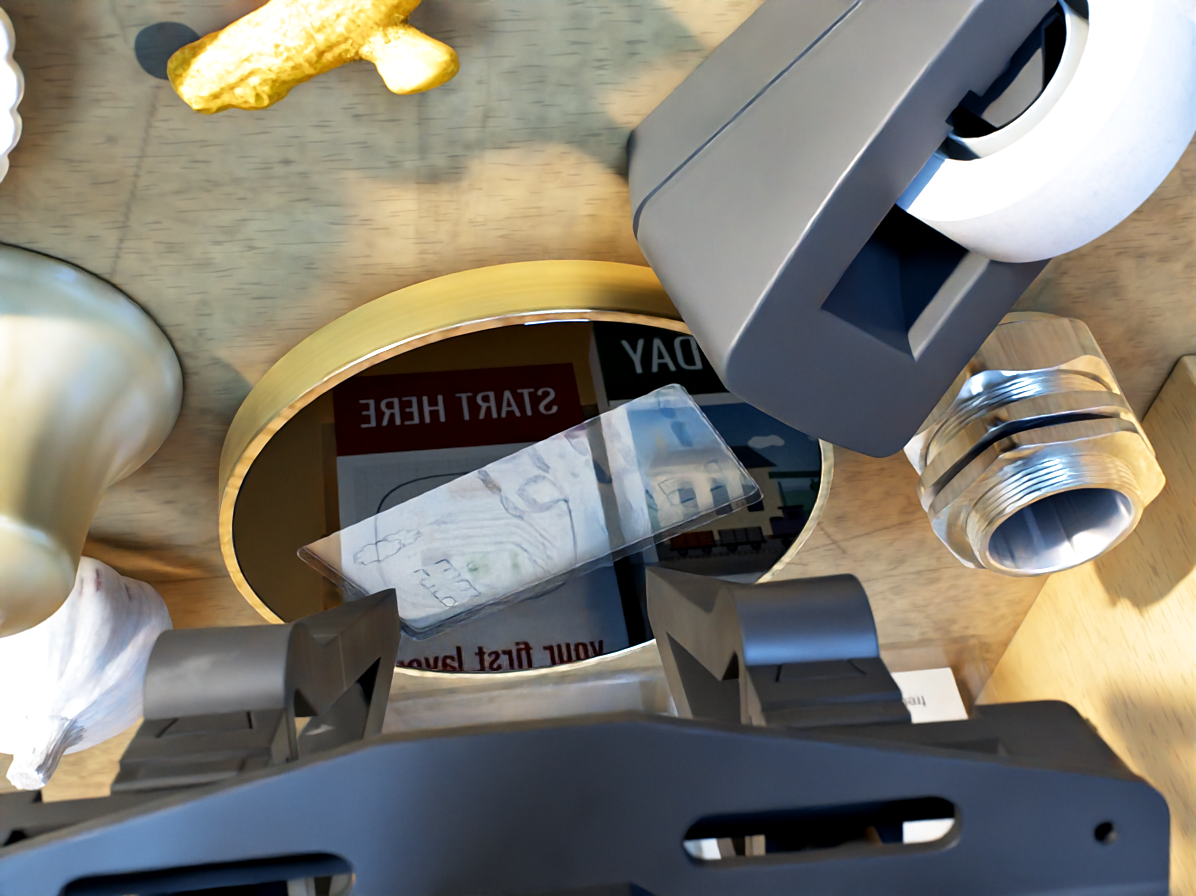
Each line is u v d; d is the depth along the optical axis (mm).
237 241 293
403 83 244
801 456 346
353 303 312
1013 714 184
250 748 185
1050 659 461
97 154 271
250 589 352
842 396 264
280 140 275
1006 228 237
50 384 288
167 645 201
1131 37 222
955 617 471
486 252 307
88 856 159
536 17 262
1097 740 177
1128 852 167
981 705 187
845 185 238
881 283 271
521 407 314
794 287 246
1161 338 369
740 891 165
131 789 180
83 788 466
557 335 297
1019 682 484
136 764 185
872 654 201
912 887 166
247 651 199
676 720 161
